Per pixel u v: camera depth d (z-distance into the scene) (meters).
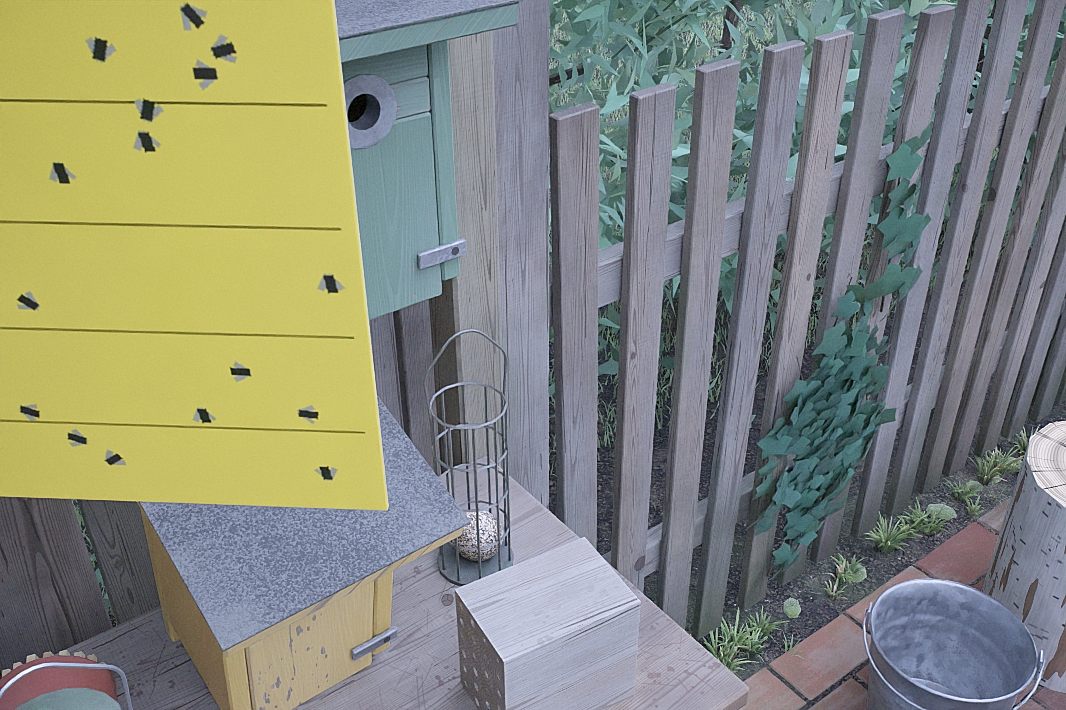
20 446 0.251
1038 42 1.821
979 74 2.097
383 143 0.798
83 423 0.249
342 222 0.213
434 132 0.824
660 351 2.641
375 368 1.245
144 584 1.178
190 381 0.238
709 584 1.972
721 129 1.427
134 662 0.986
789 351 1.780
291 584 0.733
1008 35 1.764
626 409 1.575
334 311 0.225
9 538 1.052
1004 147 1.933
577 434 1.530
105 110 0.203
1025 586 1.958
